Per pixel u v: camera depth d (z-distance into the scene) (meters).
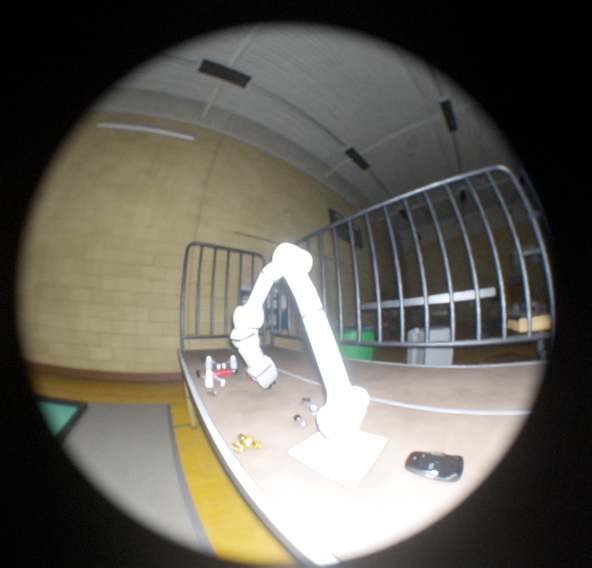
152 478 0.483
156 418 1.197
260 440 0.325
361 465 0.205
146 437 0.863
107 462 0.403
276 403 0.535
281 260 0.389
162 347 2.311
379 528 0.067
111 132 1.418
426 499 0.082
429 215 8.578
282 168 4.435
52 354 0.975
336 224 1.318
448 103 1.357
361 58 1.454
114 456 0.490
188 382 0.664
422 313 10.073
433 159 4.369
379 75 1.843
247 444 0.290
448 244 8.506
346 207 6.384
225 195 3.275
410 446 0.221
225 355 1.297
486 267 6.235
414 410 0.357
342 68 1.907
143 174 2.164
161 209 2.449
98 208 1.655
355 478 0.175
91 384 1.277
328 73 2.166
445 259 0.677
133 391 1.598
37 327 0.827
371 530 0.068
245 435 0.317
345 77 2.205
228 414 0.440
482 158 2.870
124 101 1.381
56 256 1.151
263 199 3.881
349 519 0.097
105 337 1.718
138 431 0.893
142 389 1.743
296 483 0.189
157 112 2.082
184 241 2.716
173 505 0.350
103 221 1.749
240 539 0.250
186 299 2.667
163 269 2.461
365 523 0.082
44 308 0.968
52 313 1.080
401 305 0.888
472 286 7.123
